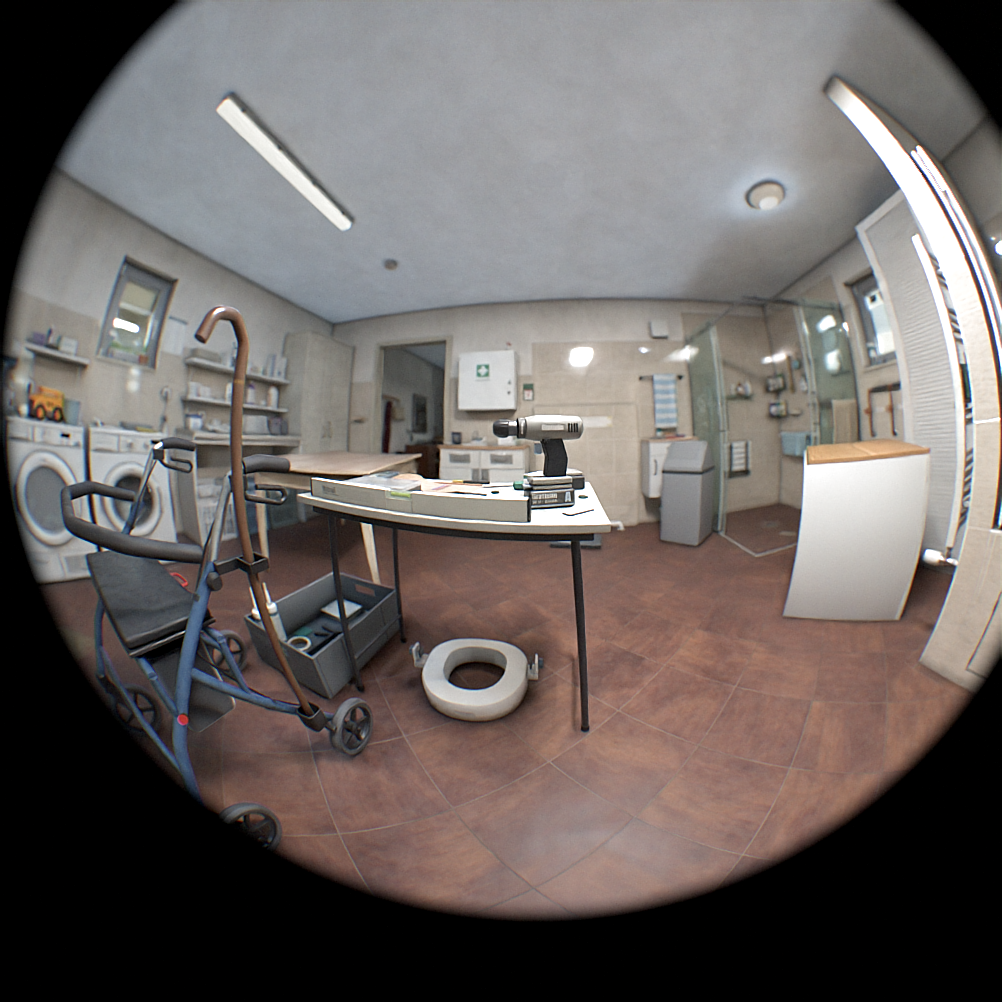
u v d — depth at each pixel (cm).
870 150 54.1
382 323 329.4
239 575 97.8
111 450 43.2
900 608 35.4
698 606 112.7
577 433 72.6
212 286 150.5
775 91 56.2
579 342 303.1
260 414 219.8
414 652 73.1
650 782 25.0
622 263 235.9
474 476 255.4
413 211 162.6
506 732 49.4
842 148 65.7
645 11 39.6
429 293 285.3
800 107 57.5
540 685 72.8
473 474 255.7
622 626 108.3
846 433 144.7
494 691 61.8
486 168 133.3
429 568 173.3
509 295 300.6
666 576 153.1
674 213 164.8
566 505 68.3
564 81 79.4
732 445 268.5
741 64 50.4
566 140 114.6
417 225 177.8
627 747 40.0
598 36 55.1
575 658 88.3
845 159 71.2
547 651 94.0
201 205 86.8
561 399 296.8
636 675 73.3
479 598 139.4
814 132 67.0
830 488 80.7
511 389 282.7
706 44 47.2
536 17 47.7
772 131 79.5
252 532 160.1
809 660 47.8
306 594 87.6
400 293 278.8
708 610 106.8
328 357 281.3
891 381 115.7
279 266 188.3
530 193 155.7
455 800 21.2
